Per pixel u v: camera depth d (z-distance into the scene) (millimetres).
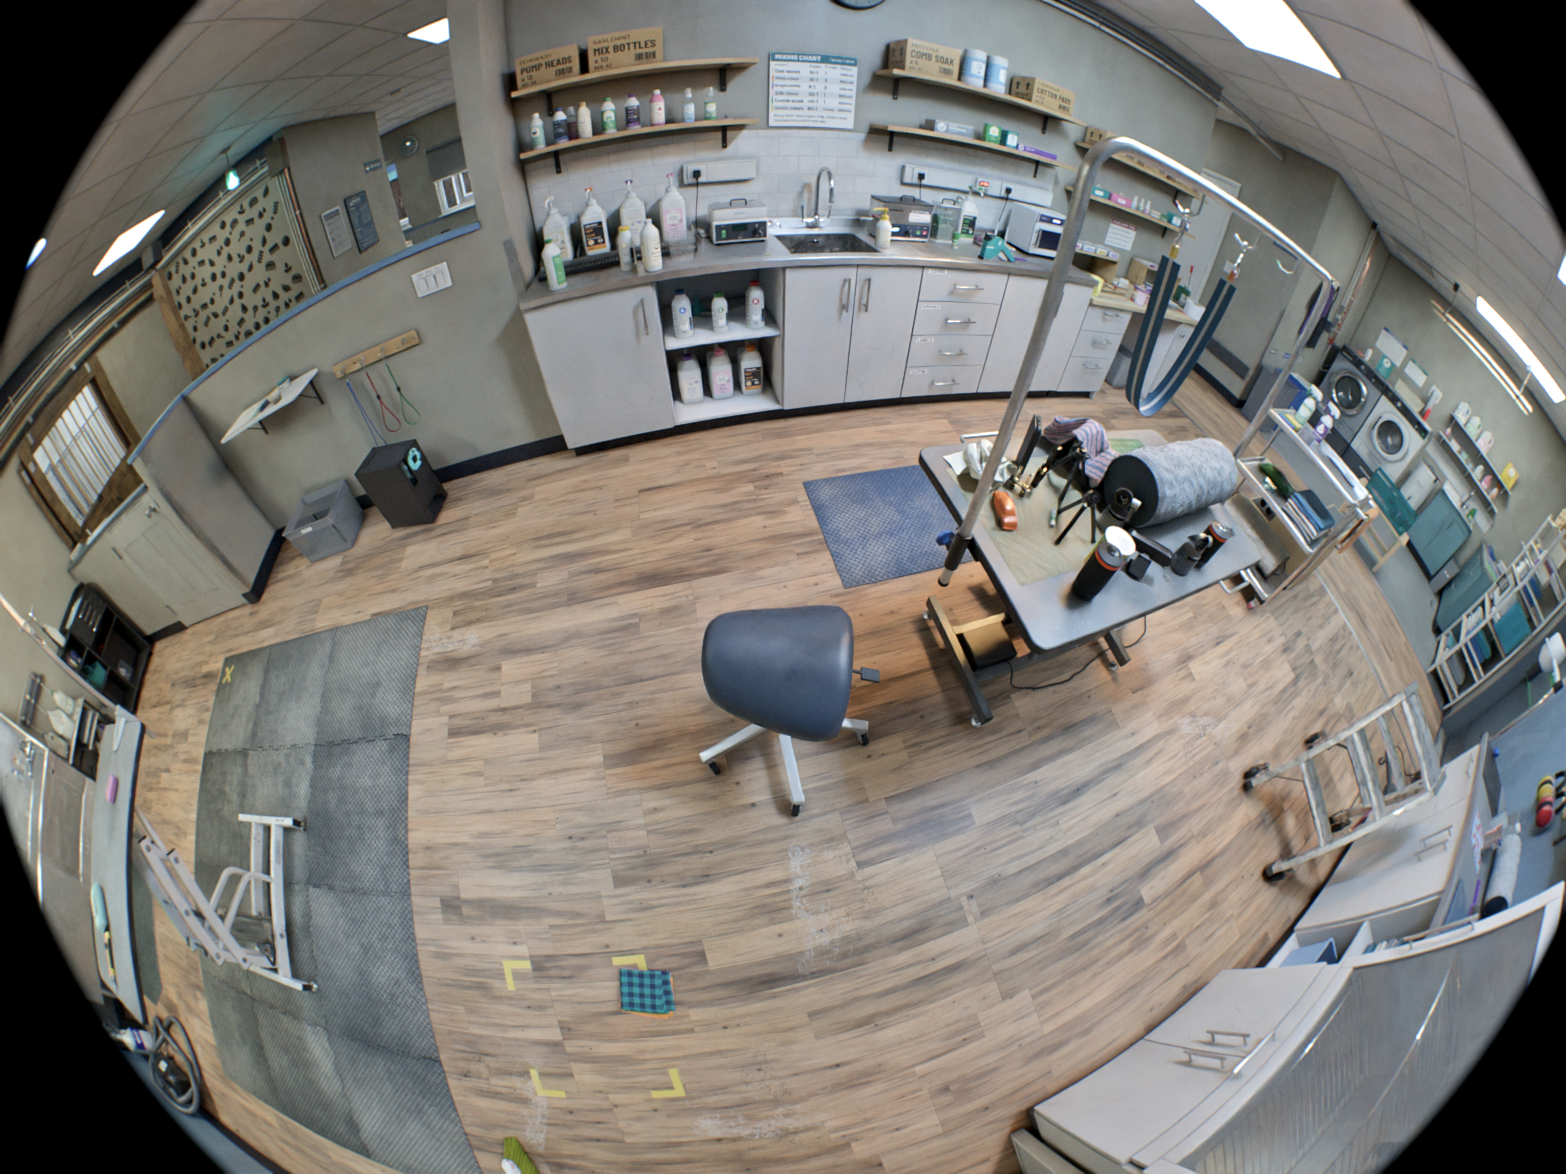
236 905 530
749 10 1077
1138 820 1271
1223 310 620
